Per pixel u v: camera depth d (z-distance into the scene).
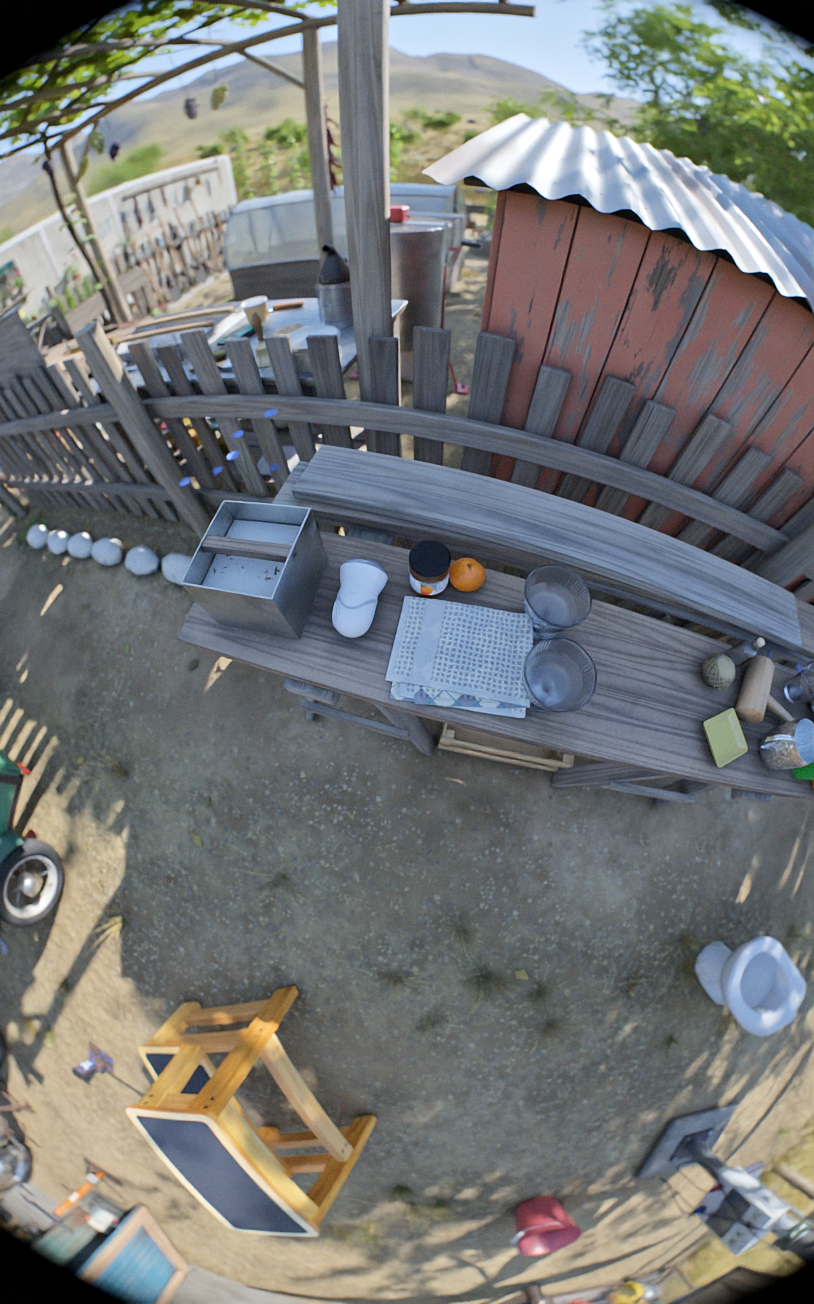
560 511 0.687
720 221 0.324
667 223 0.291
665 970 1.009
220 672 1.367
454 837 1.201
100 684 1.320
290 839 1.173
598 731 0.592
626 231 0.357
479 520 0.669
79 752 1.210
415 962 1.042
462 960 1.048
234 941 1.024
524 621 0.630
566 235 0.402
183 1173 0.245
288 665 0.612
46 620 1.413
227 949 1.010
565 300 0.522
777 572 0.781
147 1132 0.291
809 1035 0.753
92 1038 0.736
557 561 0.674
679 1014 0.928
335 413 0.858
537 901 1.126
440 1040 0.929
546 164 0.332
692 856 1.172
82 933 0.936
